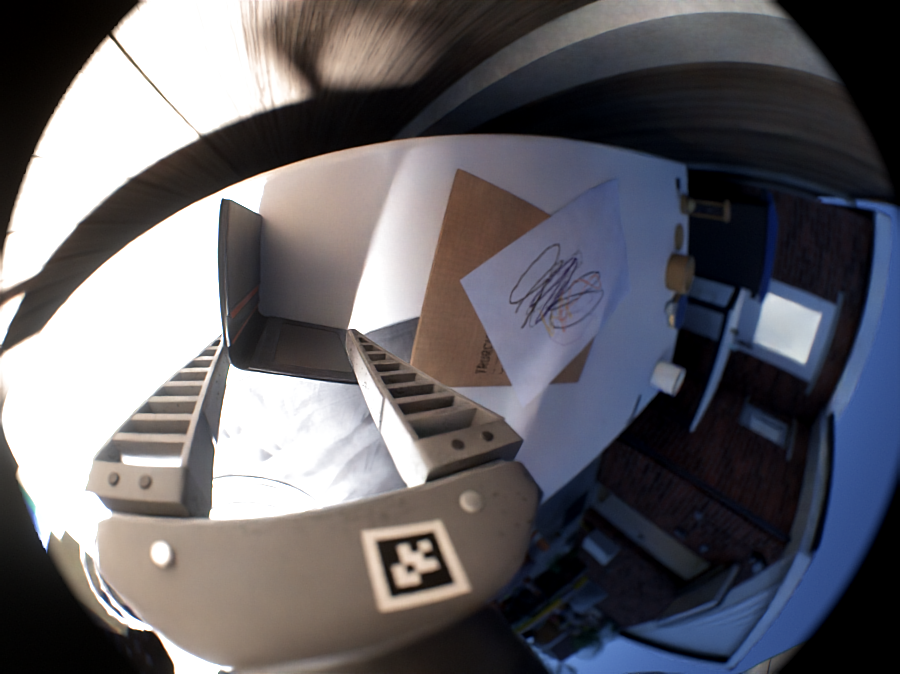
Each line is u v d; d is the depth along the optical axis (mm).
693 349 2903
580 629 1580
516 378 342
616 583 3182
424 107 307
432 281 242
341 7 74
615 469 2612
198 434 58
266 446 210
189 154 158
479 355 298
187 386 71
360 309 222
